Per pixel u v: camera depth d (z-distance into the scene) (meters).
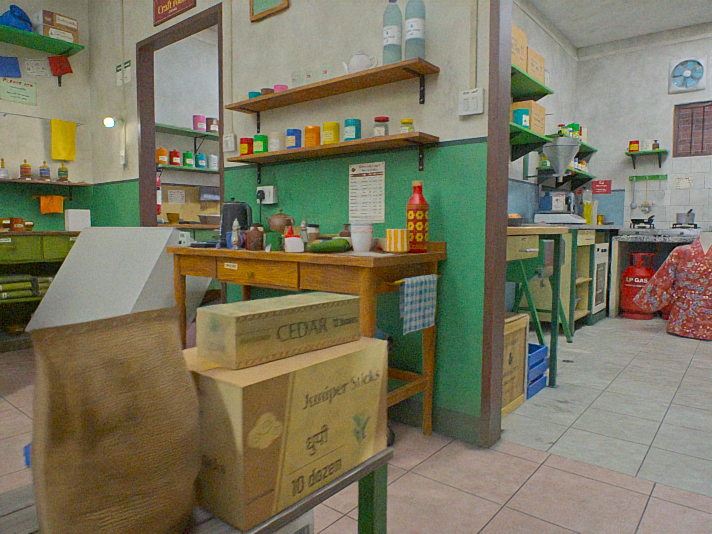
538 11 4.185
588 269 4.199
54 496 0.569
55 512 0.571
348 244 1.756
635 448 1.863
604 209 5.021
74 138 3.725
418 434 1.998
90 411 0.574
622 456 1.799
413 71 1.890
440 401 2.001
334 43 2.243
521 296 3.801
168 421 0.640
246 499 0.701
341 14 2.207
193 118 4.433
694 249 3.700
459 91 1.840
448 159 1.915
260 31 2.554
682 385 2.608
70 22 3.514
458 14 1.851
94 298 2.754
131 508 0.604
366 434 0.922
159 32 3.155
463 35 1.843
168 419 0.641
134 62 3.389
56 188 3.710
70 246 3.489
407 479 1.640
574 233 3.735
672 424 2.089
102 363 0.606
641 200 4.797
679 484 1.596
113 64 3.583
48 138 3.648
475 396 1.901
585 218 4.030
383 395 0.961
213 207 4.801
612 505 1.479
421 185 1.857
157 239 2.662
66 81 3.720
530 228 2.111
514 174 3.948
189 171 4.554
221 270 2.127
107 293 2.694
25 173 3.439
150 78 3.411
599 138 5.010
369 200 2.163
